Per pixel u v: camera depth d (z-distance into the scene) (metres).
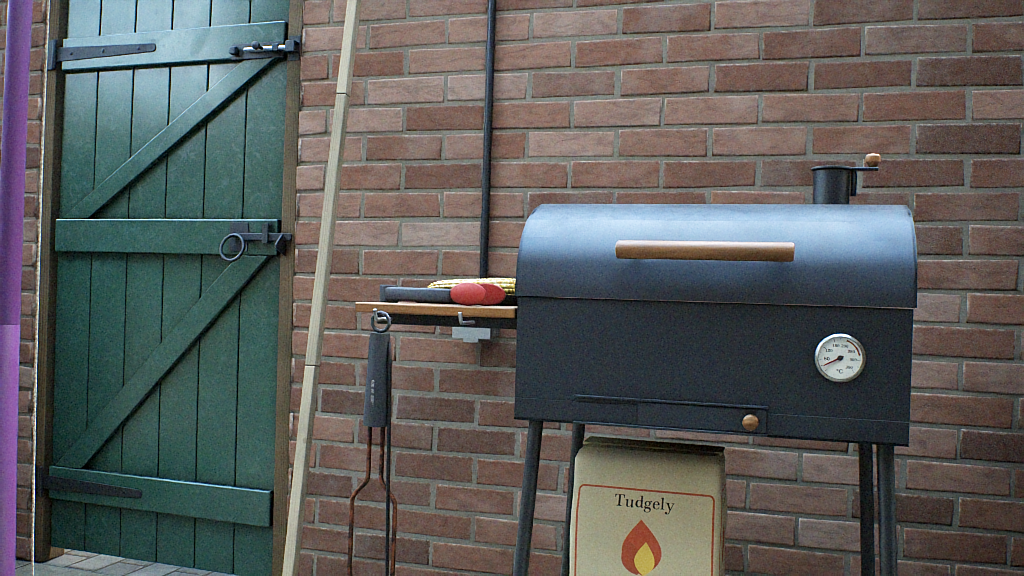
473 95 2.256
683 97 2.106
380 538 2.320
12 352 1.073
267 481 2.450
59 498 2.633
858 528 1.981
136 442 2.578
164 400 2.551
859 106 1.992
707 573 1.470
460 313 1.414
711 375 1.354
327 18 2.380
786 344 1.322
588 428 2.164
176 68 2.550
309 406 2.087
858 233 1.328
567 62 2.187
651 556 1.497
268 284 2.454
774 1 2.045
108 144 2.617
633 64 2.141
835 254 1.315
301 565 2.386
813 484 2.013
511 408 2.220
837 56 2.005
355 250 2.348
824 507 2.005
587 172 2.169
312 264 2.384
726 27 2.076
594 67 2.169
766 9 2.050
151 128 2.573
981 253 1.913
